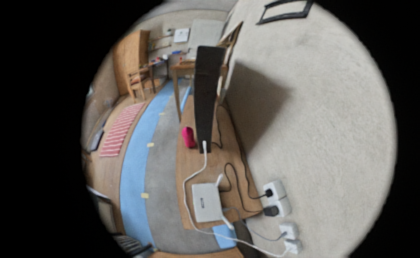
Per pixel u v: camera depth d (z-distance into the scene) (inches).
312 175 7.09
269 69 11.11
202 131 11.92
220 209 12.36
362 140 2.25
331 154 5.25
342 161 4.12
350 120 3.23
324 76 4.37
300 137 8.62
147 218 12.84
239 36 17.71
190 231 17.61
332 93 4.28
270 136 13.47
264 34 8.76
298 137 8.88
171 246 10.09
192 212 11.46
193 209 11.88
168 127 39.22
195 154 18.44
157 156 29.11
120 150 19.31
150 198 18.48
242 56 18.39
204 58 4.81
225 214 13.00
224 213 13.08
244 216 13.50
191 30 33.51
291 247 5.49
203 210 11.42
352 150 3.22
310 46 3.83
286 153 10.70
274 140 12.71
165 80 70.86
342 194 3.41
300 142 8.66
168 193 23.13
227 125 26.47
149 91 53.14
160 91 56.90
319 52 3.40
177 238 13.71
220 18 30.89
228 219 12.51
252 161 19.19
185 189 13.58
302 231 6.14
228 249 16.34
